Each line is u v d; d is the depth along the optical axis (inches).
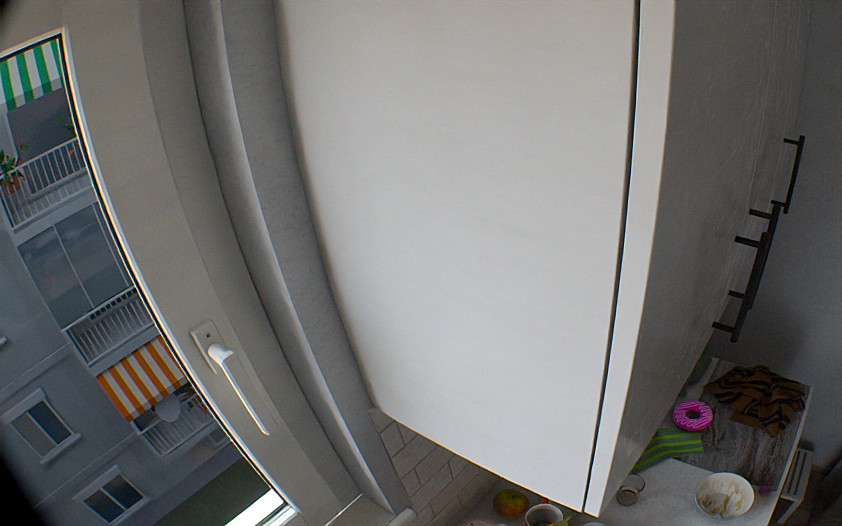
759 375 51.41
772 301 64.83
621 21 9.16
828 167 52.41
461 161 13.21
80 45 10.47
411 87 12.85
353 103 14.36
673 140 10.51
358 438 25.03
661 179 10.58
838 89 47.45
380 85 13.41
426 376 20.10
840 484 59.05
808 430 71.13
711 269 20.79
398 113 13.57
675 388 23.86
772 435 45.49
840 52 45.25
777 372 69.58
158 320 16.79
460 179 13.54
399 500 30.21
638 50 9.62
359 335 21.60
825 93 48.55
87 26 10.42
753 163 23.72
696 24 9.87
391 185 15.21
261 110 15.55
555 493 19.95
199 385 18.48
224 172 17.36
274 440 22.78
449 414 20.86
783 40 24.76
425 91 12.67
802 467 66.82
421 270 16.50
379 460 27.17
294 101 15.96
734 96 15.25
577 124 10.88
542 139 11.56
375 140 14.62
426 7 11.31
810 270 59.63
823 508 60.46
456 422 20.93
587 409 15.62
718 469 42.79
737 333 27.59
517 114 11.57
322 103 15.17
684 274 15.80
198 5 13.38
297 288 19.30
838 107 48.44
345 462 28.85
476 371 17.84
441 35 11.52
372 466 26.72
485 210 13.62
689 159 12.13
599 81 10.09
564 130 11.13
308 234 19.09
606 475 17.27
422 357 19.44
